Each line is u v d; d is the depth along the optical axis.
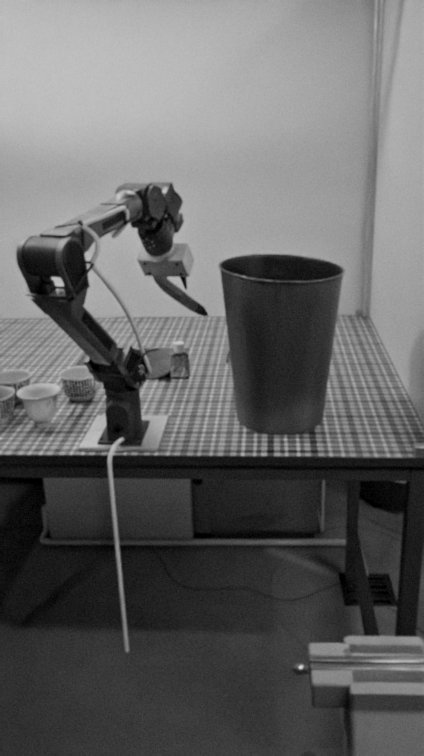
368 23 1.769
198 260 2.014
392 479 1.218
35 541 2.622
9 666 2.021
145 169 1.937
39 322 2.073
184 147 1.909
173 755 1.720
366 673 0.618
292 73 1.823
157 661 2.020
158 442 1.255
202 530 2.563
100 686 1.938
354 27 1.775
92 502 2.498
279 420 1.272
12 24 1.835
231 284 1.229
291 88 1.836
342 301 2.023
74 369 1.510
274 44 1.803
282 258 1.370
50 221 2.009
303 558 2.466
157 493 2.471
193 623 2.167
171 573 2.409
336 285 1.180
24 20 1.830
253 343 1.227
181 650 2.059
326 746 1.730
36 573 2.435
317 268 1.322
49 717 1.843
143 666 2.003
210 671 1.977
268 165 1.908
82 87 1.876
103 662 2.023
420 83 1.319
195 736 1.771
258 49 1.810
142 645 2.084
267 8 1.775
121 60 1.845
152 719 1.825
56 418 1.395
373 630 1.801
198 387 1.529
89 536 2.549
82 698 1.900
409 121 1.425
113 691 1.919
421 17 1.308
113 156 1.932
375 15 1.749
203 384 1.546
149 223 1.268
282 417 1.268
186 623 2.168
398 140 1.549
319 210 1.939
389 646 0.649
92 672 1.988
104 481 2.465
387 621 2.147
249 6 1.777
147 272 1.397
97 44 1.836
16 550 2.570
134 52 1.836
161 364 1.672
